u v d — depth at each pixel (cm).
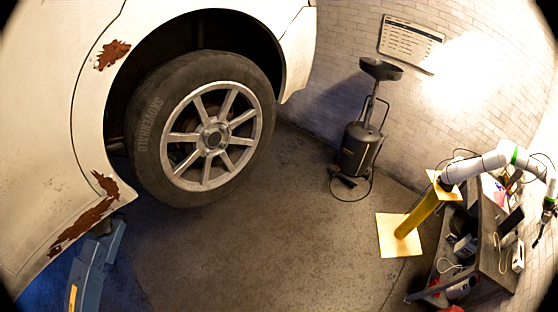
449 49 98.1
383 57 150.8
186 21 51.1
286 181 212.0
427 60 119.5
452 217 133.1
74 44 15.8
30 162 14.6
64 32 12.3
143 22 24.8
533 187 42.0
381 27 133.1
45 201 20.2
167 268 130.6
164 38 49.1
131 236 147.3
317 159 239.3
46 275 64.9
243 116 67.5
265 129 78.2
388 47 140.5
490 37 57.5
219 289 123.5
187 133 54.2
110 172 35.3
